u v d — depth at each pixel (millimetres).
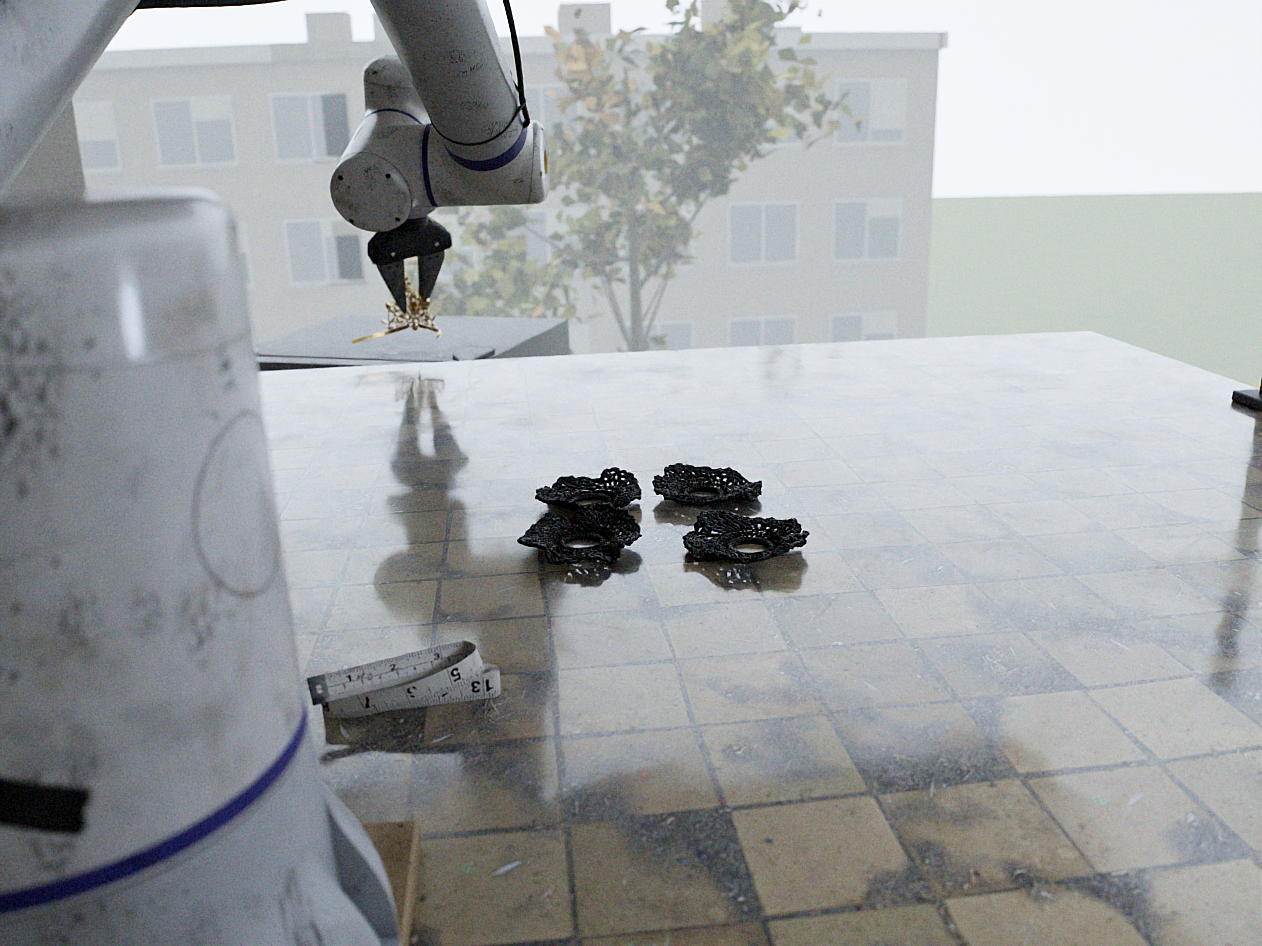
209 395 275
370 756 537
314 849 340
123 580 257
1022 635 646
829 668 614
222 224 283
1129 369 1344
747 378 1344
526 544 774
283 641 321
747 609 694
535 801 497
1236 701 561
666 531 834
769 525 811
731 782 508
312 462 1040
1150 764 509
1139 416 1125
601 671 618
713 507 884
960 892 428
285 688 322
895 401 1212
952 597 702
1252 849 444
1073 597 696
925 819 475
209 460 276
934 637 647
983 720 554
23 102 475
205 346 272
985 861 446
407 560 790
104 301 242
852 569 752
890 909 420
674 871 447
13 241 225
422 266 1499
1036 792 491
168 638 270
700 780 510
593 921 419
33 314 230
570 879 443
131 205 252
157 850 277
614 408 1214
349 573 768
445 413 1213
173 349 261
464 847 465
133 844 272
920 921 413
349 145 1223
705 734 550
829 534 818
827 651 634
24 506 237
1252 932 397
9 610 240
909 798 491
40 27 486
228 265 286
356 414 1220
